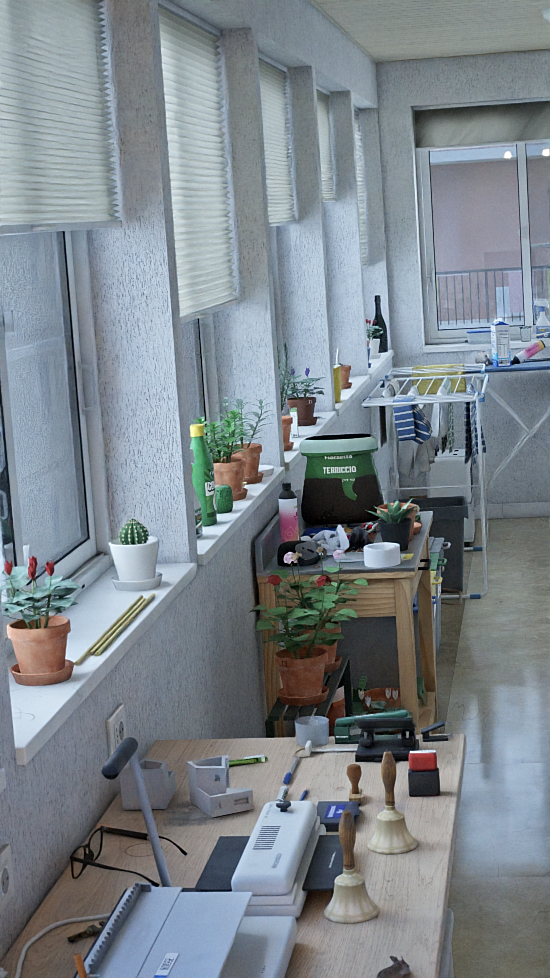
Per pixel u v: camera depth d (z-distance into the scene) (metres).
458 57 9.680
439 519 8.098
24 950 2.535
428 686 5.752
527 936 4.280
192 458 4.350
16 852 2.652
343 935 2.530
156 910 2.435
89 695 3.114
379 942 2.498
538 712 6.165
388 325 9.925
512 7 7.471
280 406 5.578
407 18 7.639
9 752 2.640
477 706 6.290
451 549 8.143
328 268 8.414
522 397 9.931
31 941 2.568
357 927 2.556
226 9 4.870
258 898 2.588
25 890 2.689
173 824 3.046
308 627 4.279
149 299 3.960
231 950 2.406
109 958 2.283
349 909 2.579
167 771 3.152
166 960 2.262
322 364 6.971
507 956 4.173
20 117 3.202
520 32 8.580
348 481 5.552
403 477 10.102
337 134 8.306
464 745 3.404
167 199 3.967
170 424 4.000
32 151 3.306
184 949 2.296
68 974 2.458
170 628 3.808
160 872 2.551
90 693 3.121
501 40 8.928
